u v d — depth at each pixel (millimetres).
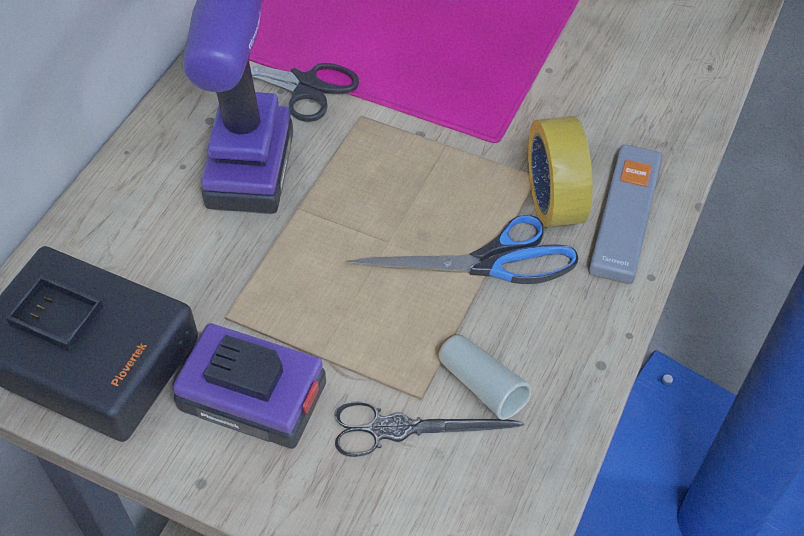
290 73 1243
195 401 963
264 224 1124
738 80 1246
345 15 1310
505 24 1300
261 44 1280
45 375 949
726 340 2097
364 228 1114
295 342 1033
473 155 1173
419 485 951
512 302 1065
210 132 1200
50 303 994
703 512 1744
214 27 953
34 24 1018
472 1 1324
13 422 989
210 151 1088
